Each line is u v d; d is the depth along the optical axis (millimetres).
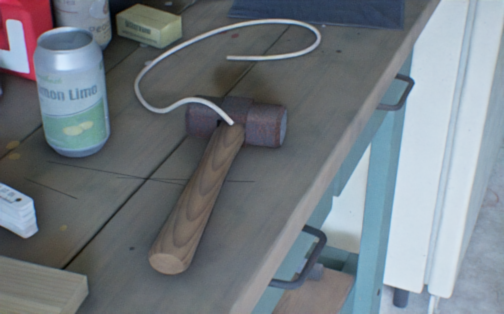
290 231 774
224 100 872
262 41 1079
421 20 1159
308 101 949
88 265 712
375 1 1185
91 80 804
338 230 1855
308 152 860
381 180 1500
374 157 1480
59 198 792
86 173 827
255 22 1118
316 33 1089
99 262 716
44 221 763
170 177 822
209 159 795
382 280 1720
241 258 720
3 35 980
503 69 1726
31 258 720
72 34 816
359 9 1159
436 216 1740
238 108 858
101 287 689
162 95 959
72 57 785
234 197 794
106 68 1015
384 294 1984
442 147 1637
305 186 810
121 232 750
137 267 710
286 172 830
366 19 1130
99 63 808
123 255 723
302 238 957
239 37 1088
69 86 795
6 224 750
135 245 735
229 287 690
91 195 797
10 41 962
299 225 799
